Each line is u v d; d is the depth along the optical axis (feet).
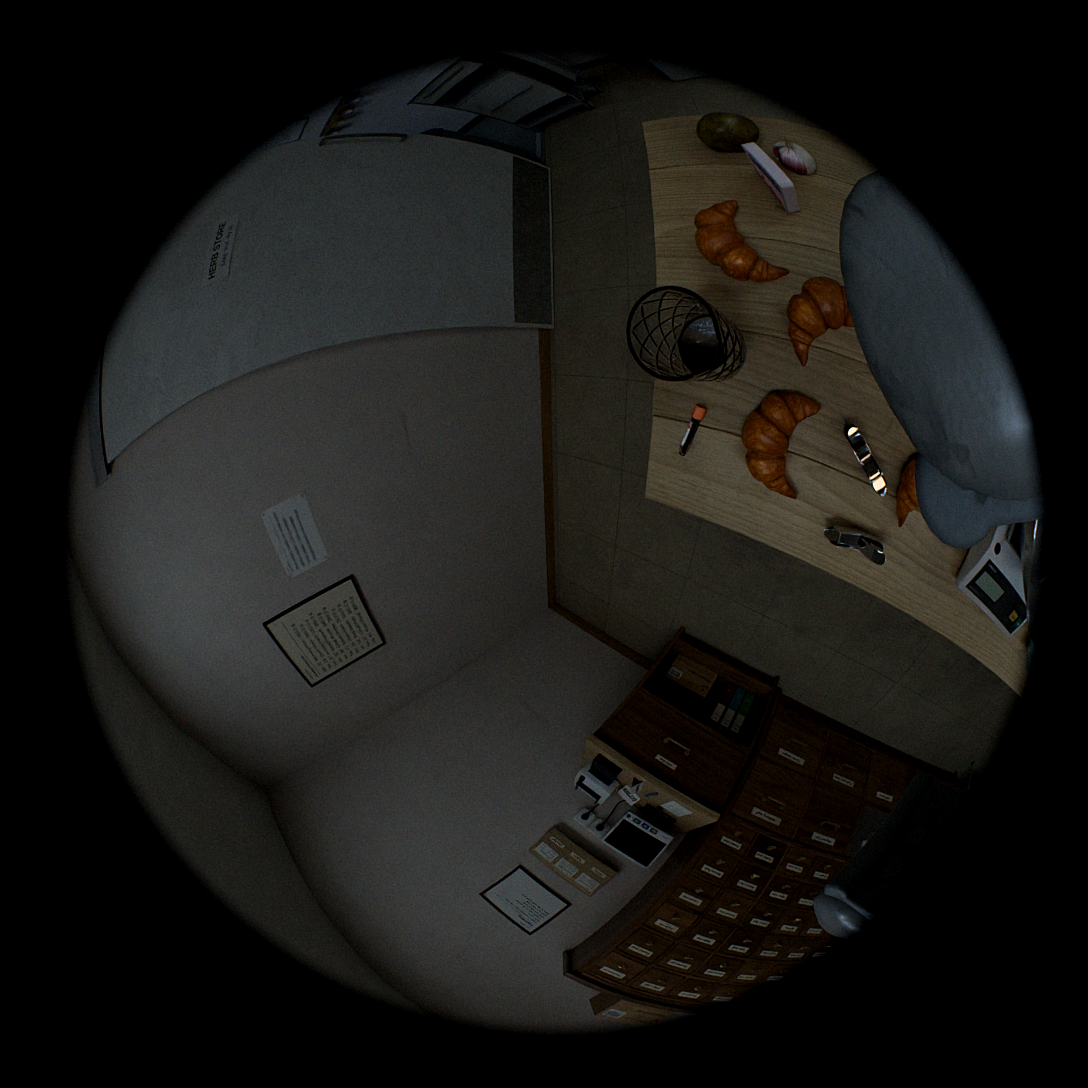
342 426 3.050
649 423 4.293
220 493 2.063
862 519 0.851
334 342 2.410
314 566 3.341
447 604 5.401
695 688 4.543
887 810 1.268
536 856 3.061
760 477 1.042
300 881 1.439
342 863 2.262
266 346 1.815
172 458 1.379
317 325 2.156
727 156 0.389
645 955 0.983
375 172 1.299
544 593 7.577
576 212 3.095
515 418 5.011
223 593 2.321
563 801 3.939
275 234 1.060
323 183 0.965
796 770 2.825
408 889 2.235
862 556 0.890
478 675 6.167
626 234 2.923
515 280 3.634
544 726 5.194
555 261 3.877
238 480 2.220
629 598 6.100
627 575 5.892
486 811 3.742
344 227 1.641
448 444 4.298
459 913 2.029
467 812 3.692
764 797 2.644
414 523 4.359
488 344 4.045
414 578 4.684
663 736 3.634
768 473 1.002
